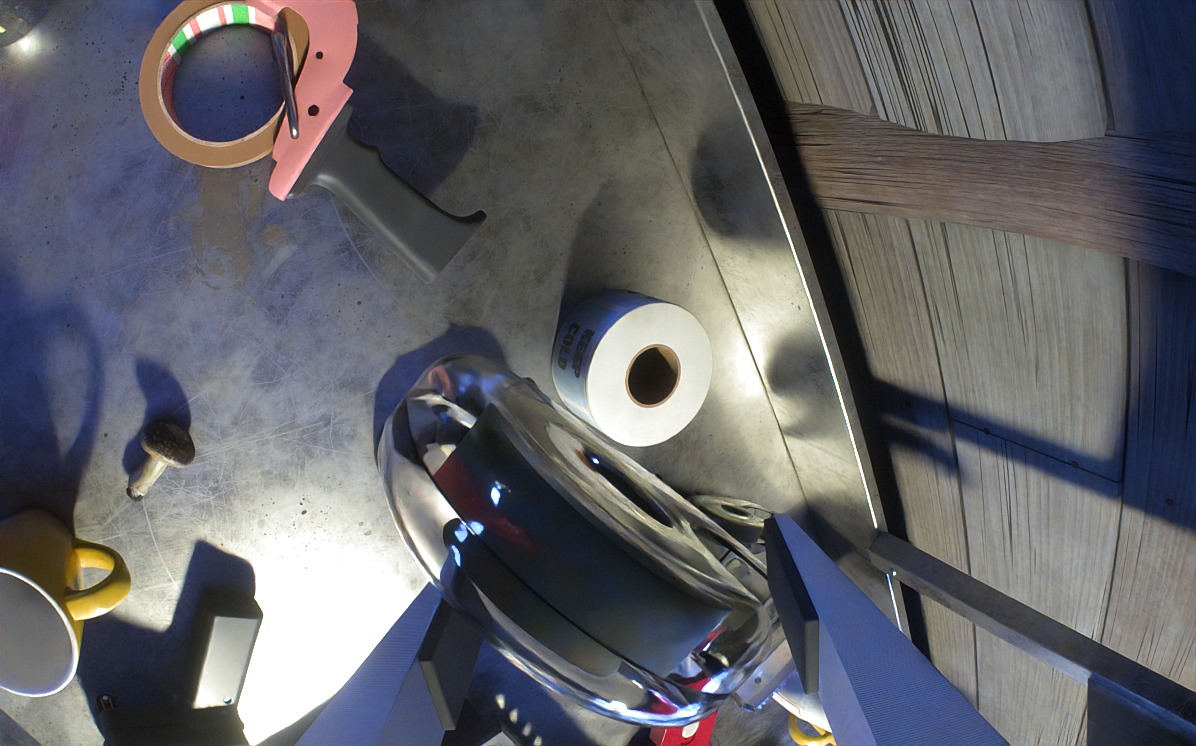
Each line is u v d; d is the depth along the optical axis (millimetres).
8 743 971
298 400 422
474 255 460
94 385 348
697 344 498
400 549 481
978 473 593
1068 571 544
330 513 449
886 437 694
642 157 504
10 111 279
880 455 723
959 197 426
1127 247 328
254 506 420
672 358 496
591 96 472
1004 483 567
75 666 275
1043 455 504
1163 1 233
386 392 451
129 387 361
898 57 409
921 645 901
